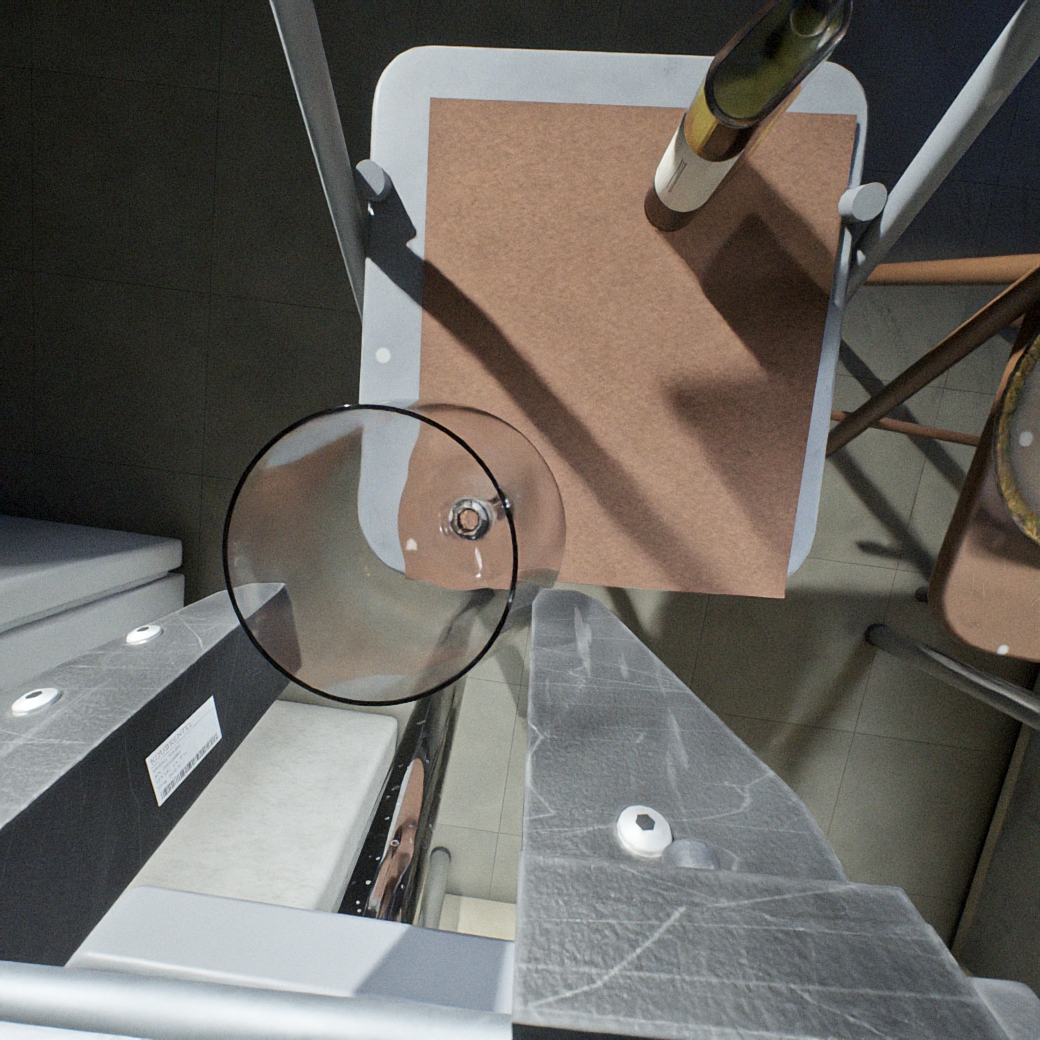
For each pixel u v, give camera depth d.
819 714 0.871
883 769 0.881
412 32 0.741
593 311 0.356
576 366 0.362
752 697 0.871
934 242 0.755
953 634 0.385
